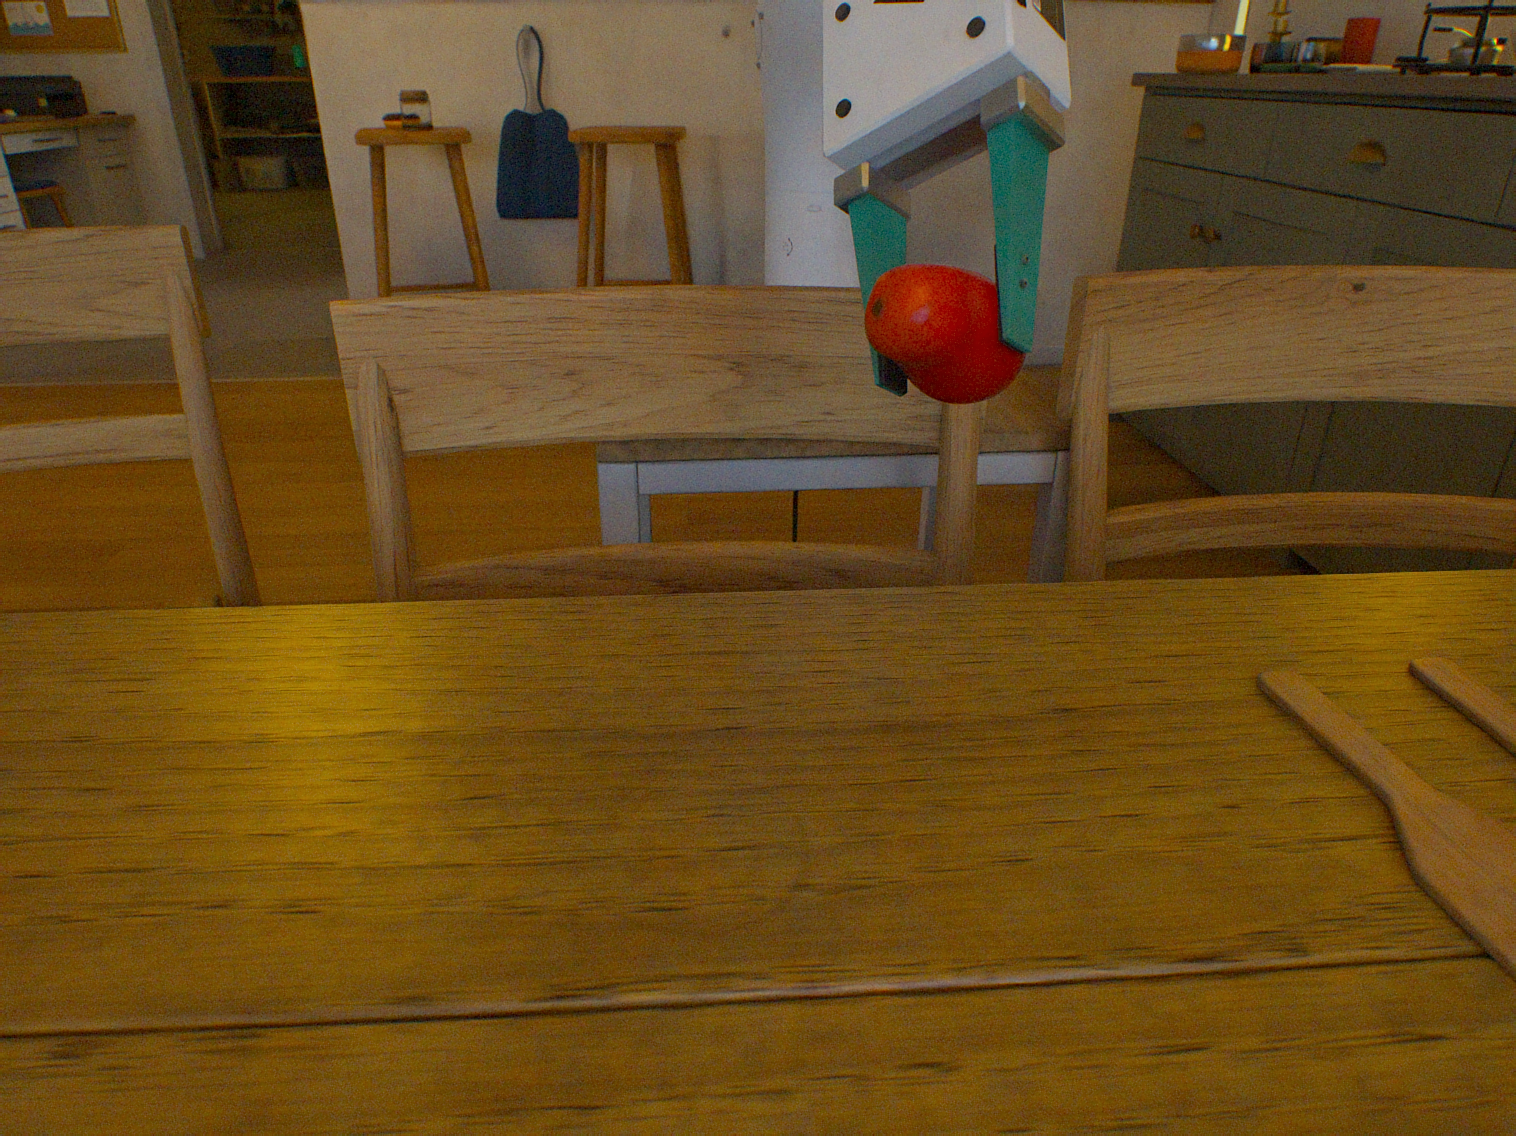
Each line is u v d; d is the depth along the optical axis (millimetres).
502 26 2944
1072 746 280
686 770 270
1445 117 1557
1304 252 1946
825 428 656
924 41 318
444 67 2982
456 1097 183
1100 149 3220
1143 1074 188
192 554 2111
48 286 876
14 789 261
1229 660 322
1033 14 307
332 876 234
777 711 295
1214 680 311
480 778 267
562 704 298
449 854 241
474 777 267
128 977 207
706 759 274
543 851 242
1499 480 1482
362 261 3216
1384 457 1738
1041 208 307
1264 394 739
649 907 226
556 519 2283
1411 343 727
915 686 307
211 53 8694
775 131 788
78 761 272
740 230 3257
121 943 215
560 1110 181
